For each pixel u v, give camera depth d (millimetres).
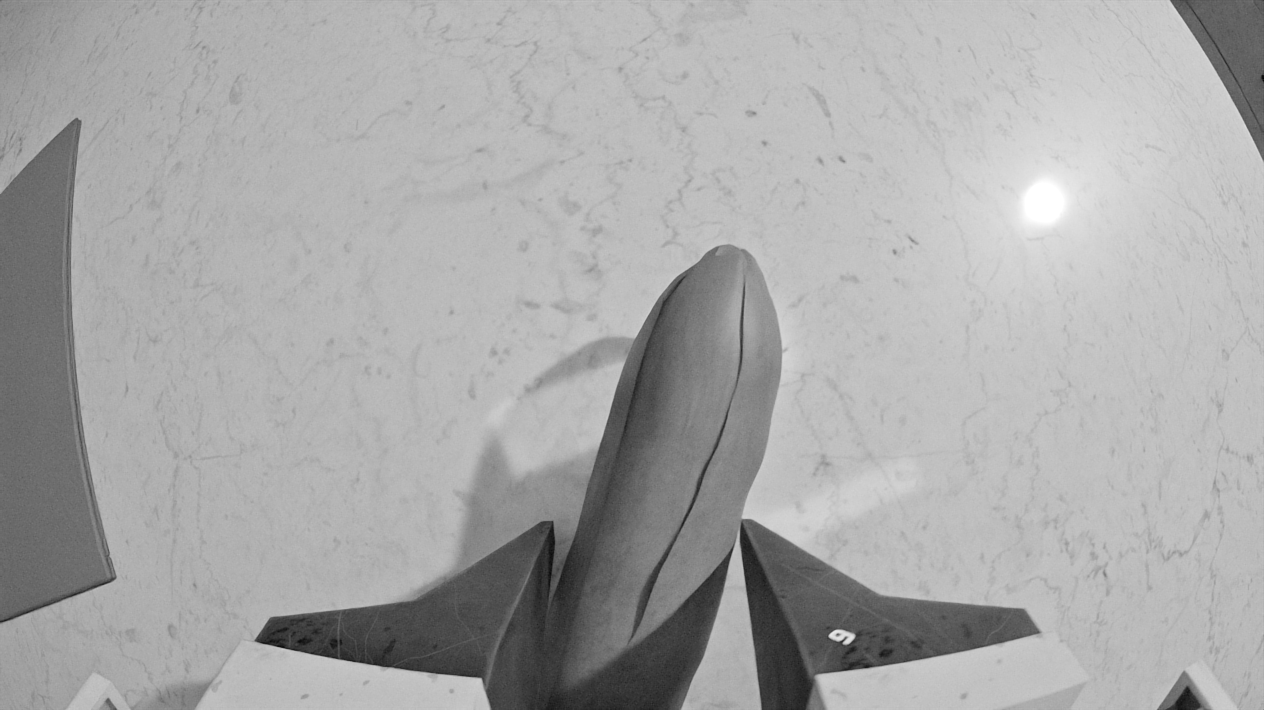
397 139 167
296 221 161
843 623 78
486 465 148
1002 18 184
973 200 166
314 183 164
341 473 147
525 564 103
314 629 73
